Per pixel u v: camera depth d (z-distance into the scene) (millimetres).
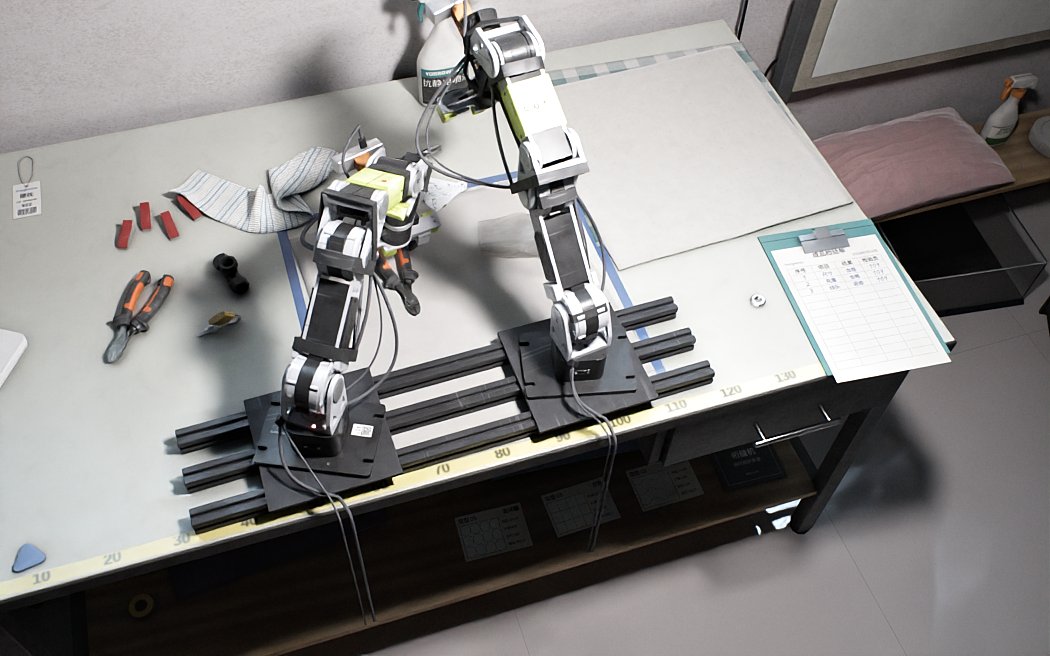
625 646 2198
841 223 1880
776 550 2343
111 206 1866
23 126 1951
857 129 2630
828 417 1745
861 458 2498
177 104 2022
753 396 1649
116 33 1858
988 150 2582
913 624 2244
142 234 1826
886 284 1792
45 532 1472
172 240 1819
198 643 1972
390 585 2053
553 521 2146
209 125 2004
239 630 1989
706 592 2277
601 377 1605
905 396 2612
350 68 2085
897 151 2524
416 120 2028
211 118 2017
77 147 1958
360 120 2024
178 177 1915
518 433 1566
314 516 1501
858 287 1786
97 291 1744
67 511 1493
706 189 1917
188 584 2037
